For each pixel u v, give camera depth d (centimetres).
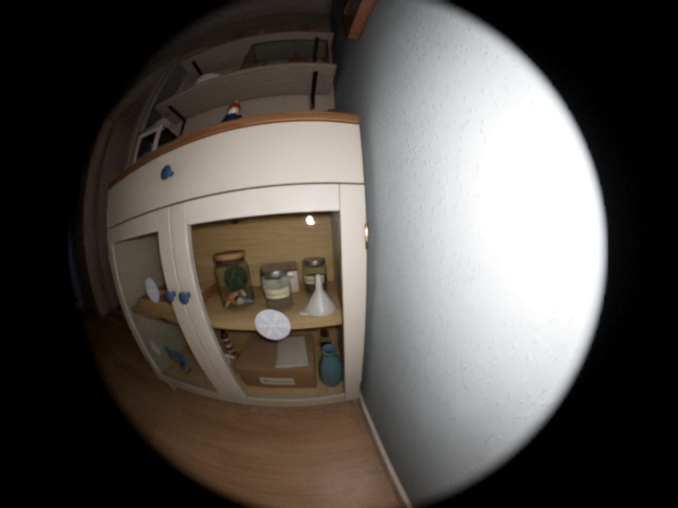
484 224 8.0
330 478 11.4
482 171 7.2
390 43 9.2
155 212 18.3
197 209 20.9
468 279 9.6
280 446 20.4
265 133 21.3
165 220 19.3
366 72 18.7
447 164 10.4
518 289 5.3
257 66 25.3
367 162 27.3
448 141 9.4
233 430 21.2
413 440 10.8
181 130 35.3
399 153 17.1
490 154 6.1
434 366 12.2
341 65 31.5
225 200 21.9
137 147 16.6
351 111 31.2
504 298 6.3
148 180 16.3
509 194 5.6
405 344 18.3
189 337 23.2
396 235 20.7
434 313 13.5
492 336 6.6
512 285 5.8
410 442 11.2
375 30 9.6
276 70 28.9
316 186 24.6
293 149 22.8
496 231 7.0
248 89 34.5
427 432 9.2
